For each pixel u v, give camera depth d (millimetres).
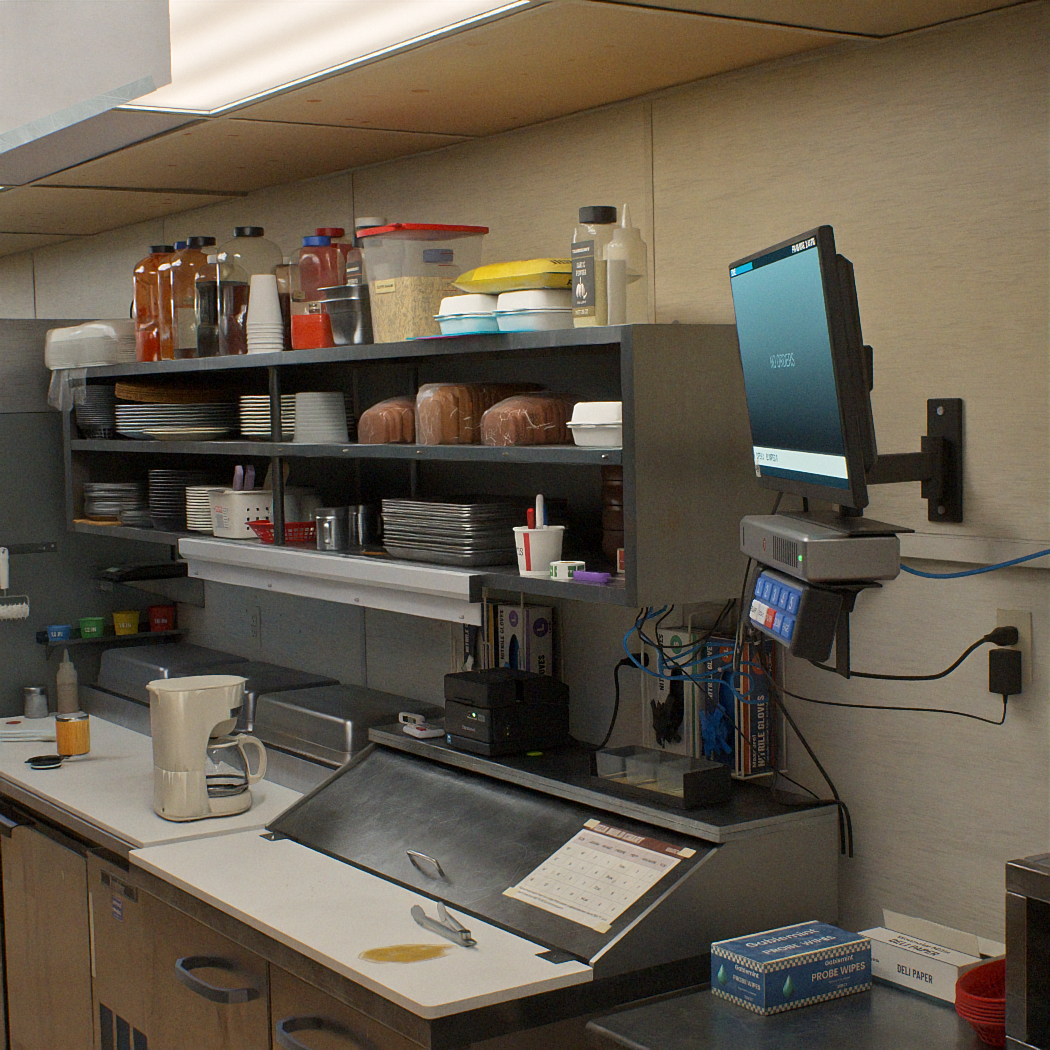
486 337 3251
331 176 4576
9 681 5305
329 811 3741
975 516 2879
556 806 3341
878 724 3087
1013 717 2837
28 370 5296
